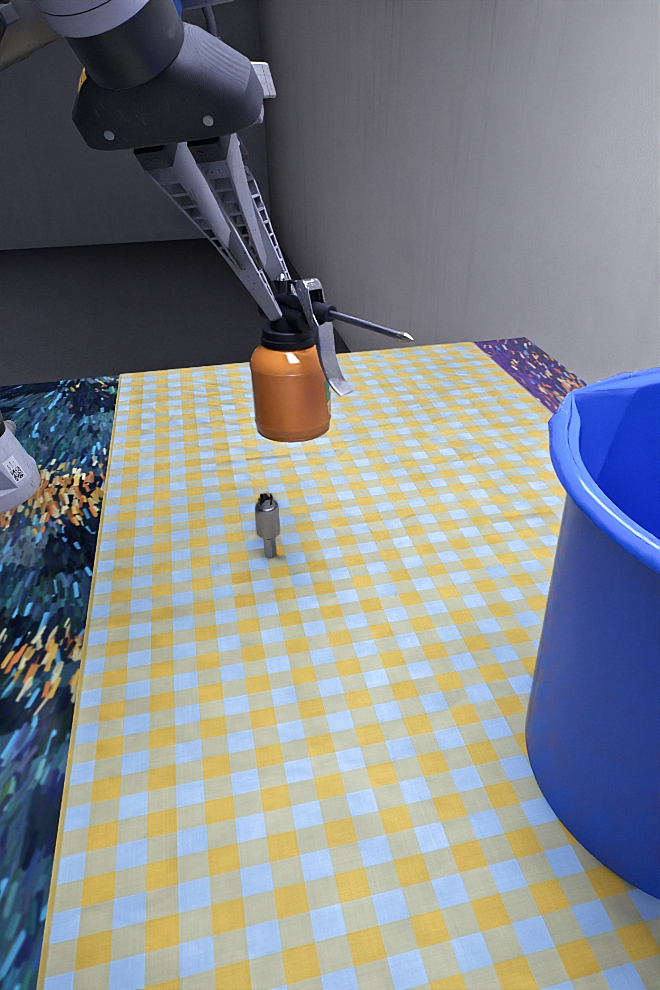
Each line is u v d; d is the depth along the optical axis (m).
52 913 0.394
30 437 0.901
